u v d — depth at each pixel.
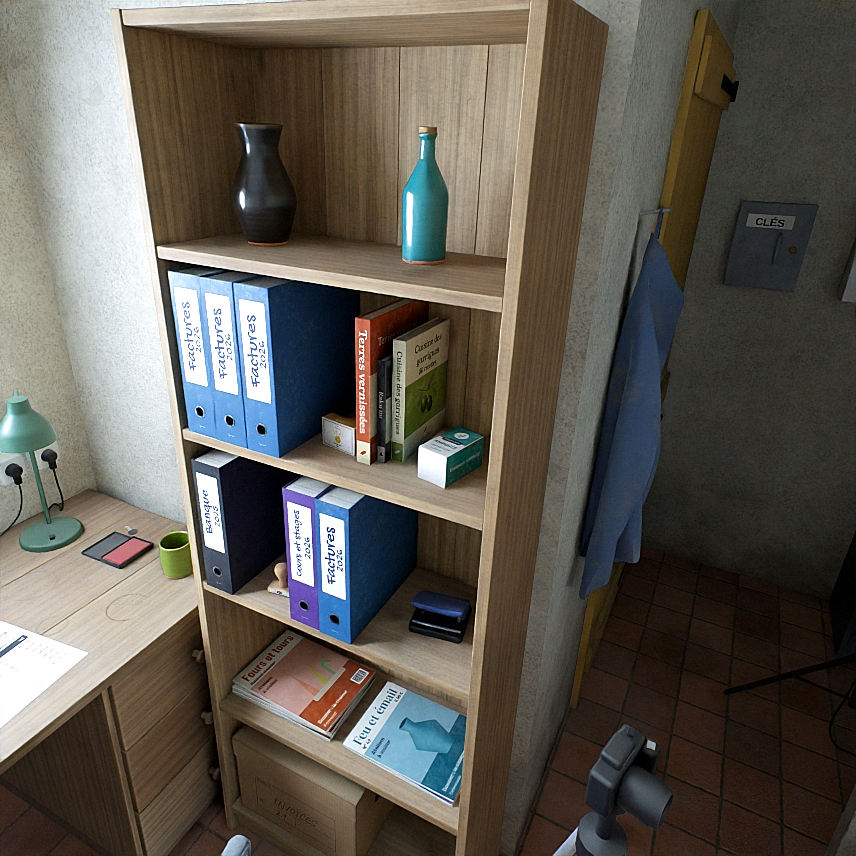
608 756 0.963
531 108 0.759
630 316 1.346
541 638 1.427
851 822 1.657
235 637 1.595
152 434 1.812
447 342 1.241
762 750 2.083
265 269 1.033
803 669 2.072
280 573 1.369
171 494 1.874
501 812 1.652
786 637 2.558
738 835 1.830
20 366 1.738
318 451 1.208
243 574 1.412
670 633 2.551
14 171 1.620
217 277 1.118
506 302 0.860
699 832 1.832
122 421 1.855
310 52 1.171
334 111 1.190
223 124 1.205
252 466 1.356
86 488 2.008
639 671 2.364
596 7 0.951
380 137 1.166
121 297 1.664
